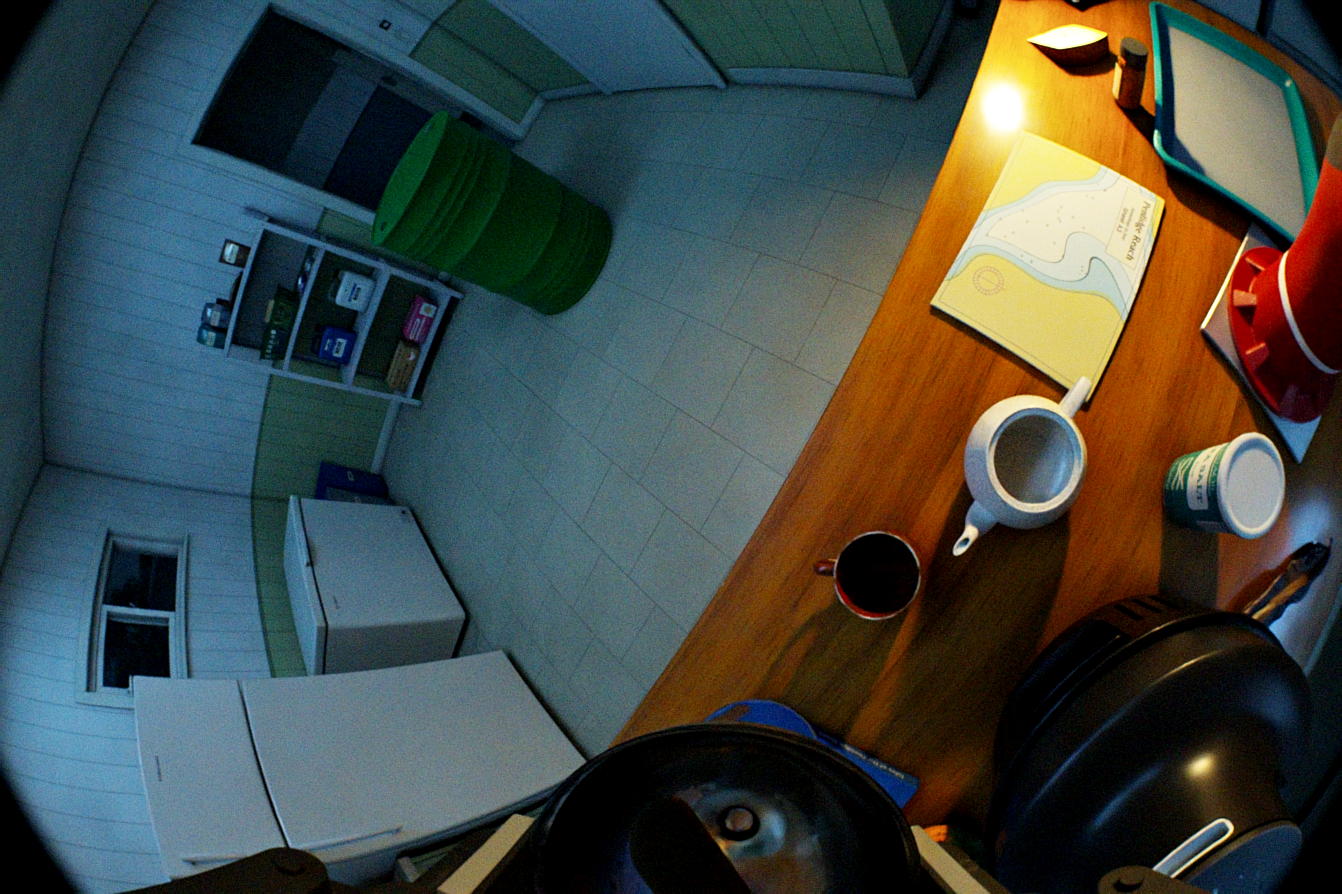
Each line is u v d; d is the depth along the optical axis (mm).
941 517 424
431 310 2594
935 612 409
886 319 490
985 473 341
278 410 2324
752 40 1311
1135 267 310
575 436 1831
